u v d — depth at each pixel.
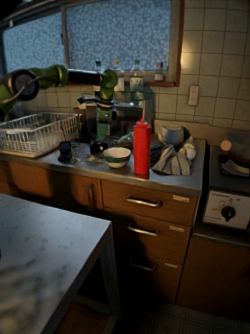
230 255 0.643
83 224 0.550
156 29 0.896
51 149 0.815
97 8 0.923
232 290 0.726
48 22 1.066
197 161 0.736
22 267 0.412
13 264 0.416
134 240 0.770
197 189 0.556
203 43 0.805
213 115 0.943
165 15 0.851
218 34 0.767
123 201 0.688
